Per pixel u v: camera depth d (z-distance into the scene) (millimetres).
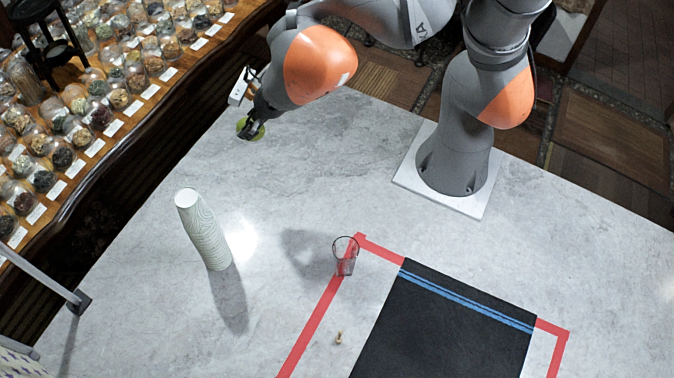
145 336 1009
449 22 2779
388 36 674
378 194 1275
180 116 2448
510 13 648
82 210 1398
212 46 1669
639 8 3537
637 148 2465
